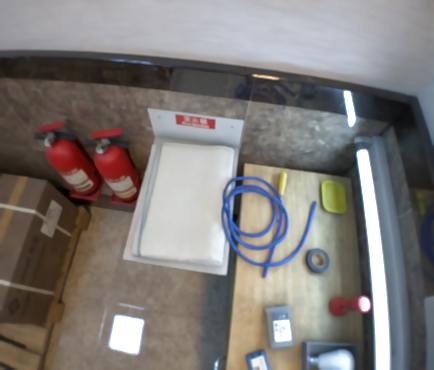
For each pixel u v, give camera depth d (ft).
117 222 5.019
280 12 1.517
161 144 2.646
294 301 2.123
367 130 2.194
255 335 2.005
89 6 1.622
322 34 1.592
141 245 2.174
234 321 2.049
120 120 2.585
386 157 2.113
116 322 4.241
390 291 1.712
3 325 3.739
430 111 1.695
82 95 2.325
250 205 2.494
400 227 1.834
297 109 2.120
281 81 1.859
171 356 4.045
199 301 4.438
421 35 1.434
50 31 1.816
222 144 2.682
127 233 4.930
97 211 5.106
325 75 1.863
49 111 2.597
